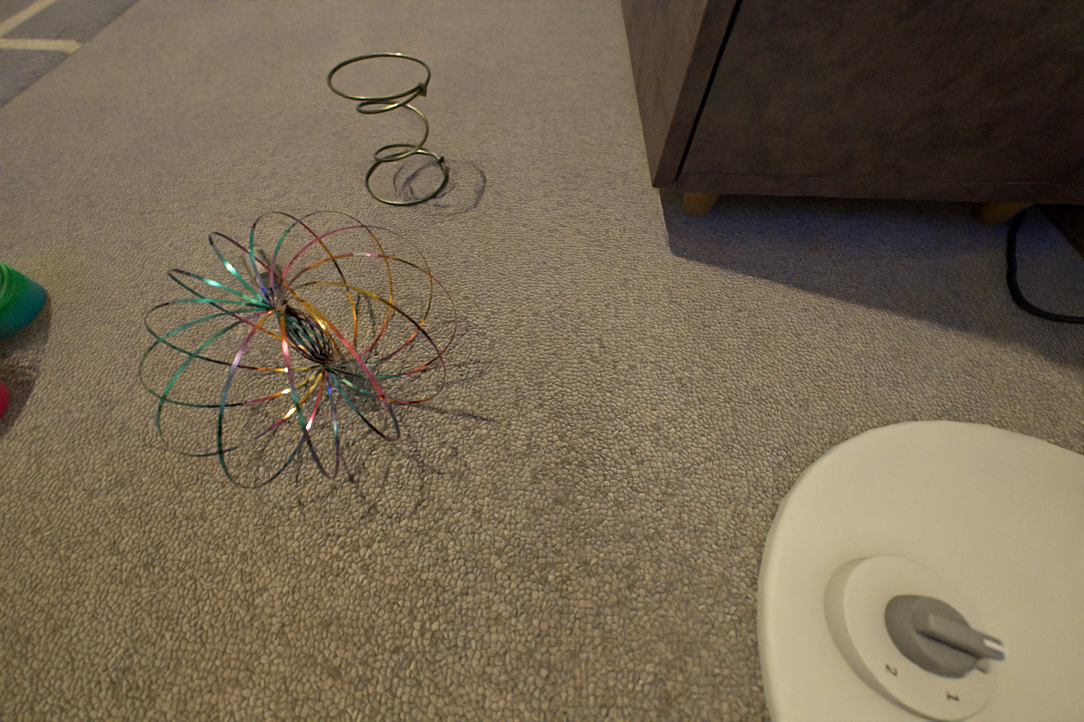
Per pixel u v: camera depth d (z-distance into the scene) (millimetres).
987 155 291
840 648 205
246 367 301
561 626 229
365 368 207
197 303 344
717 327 335
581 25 621
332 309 342
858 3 221
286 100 508
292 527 255
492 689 215
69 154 449
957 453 262
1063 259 376
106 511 259
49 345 322
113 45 579
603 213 405
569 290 354
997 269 369
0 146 456
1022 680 190
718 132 285
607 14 641
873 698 196
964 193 319
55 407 295
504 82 533
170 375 309
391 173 435
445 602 235
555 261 371
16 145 457
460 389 305
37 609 232
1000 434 272
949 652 181
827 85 257
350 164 443
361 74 542
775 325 336
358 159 447
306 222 396
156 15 630
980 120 271
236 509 260
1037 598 208
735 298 351
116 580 240
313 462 276
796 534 240
